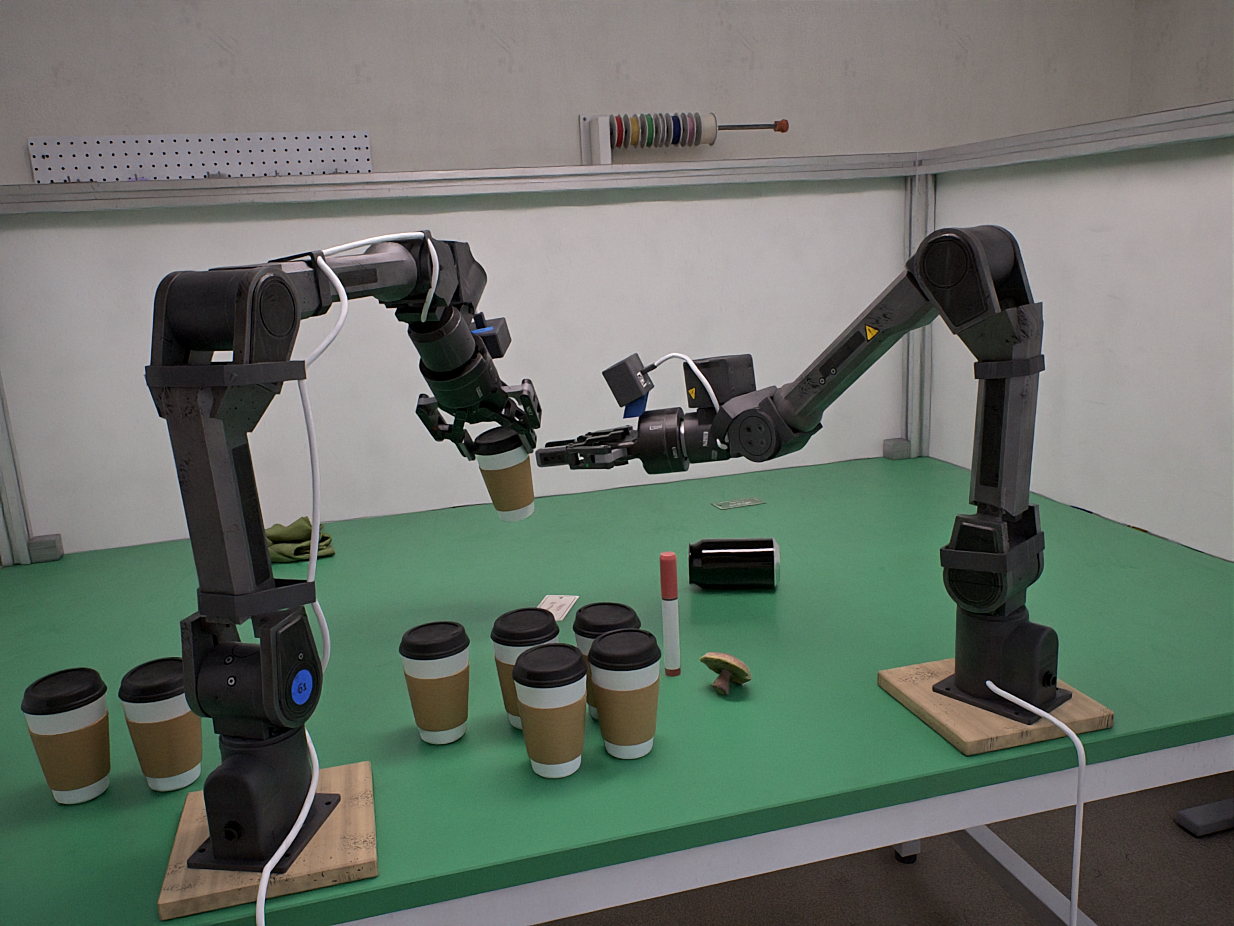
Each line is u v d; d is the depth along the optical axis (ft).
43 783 3.024
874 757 2.910
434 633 3.097
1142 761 3.054
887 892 6.831
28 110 6.948
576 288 5.808
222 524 2.348
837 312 6.273
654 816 2.676
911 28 8.627
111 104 7.078
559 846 2.568
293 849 2.498
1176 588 4.062
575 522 5.446
